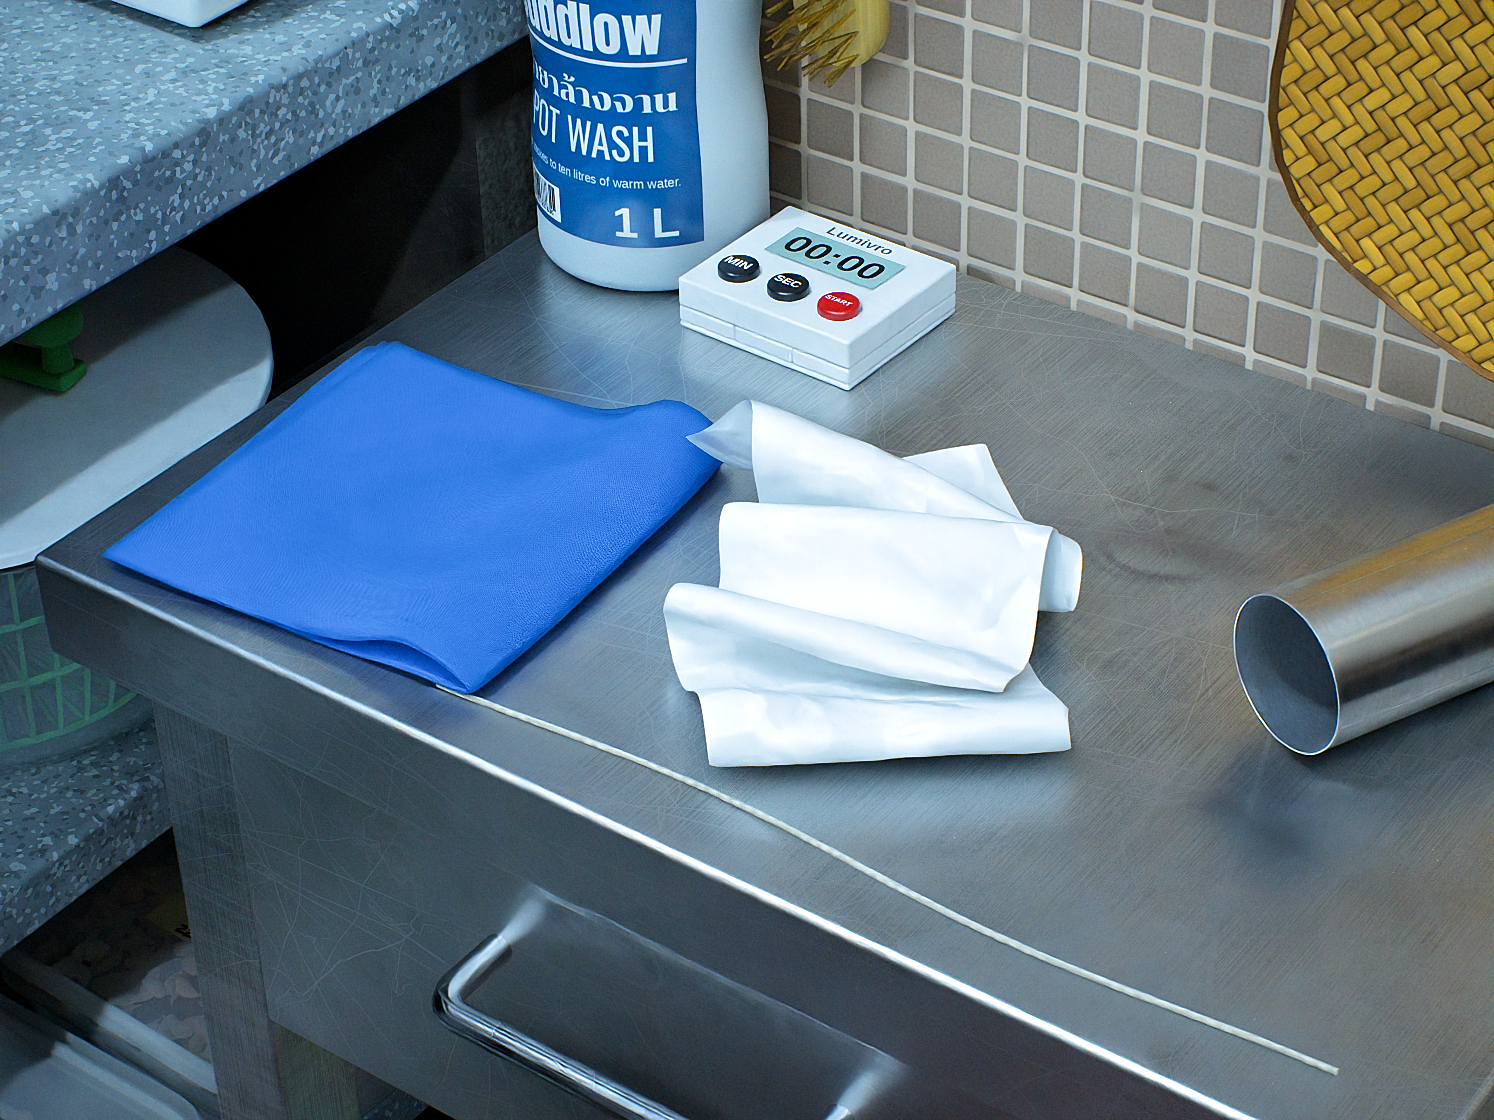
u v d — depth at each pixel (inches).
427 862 39.33
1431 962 33.75
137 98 42.08
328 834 40.36
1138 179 44.02
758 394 43.14
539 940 38.70
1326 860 35.12
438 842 38.97
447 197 49.20
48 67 42.88
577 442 41.48
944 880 34.99
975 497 38.63
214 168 42.09
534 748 37.04
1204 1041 32.87
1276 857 35.18
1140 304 45.10
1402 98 39.37
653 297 45.29
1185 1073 32.50
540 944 38.73
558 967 38.74
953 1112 35.49
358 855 40.19
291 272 52.44
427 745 37.27
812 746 36.03
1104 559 39.84
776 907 34.82
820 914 34.59
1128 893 34.75
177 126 41.43
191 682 39.64
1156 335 45.20
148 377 48.43
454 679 37.86
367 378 43.15
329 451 41.68
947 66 45.07
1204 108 42.77
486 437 41.90
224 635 38.97
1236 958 33.87
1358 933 34.15
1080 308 45.80
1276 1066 32.55
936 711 36.31
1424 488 40.96
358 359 43.73
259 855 41.61
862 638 36.87
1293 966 33.75
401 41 44.39
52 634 41.06
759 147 45.01
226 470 41.37
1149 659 38.15
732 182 44.69
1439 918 34.31
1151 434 42.13
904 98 45.83
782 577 38.39
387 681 38.14
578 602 39.07
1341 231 40.90
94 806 48.68
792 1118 37.38
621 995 38.24
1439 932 34.13
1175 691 37.64
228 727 39.64
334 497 40.91
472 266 49.66
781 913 34.80
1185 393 42.92
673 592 37.42
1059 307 44.81
